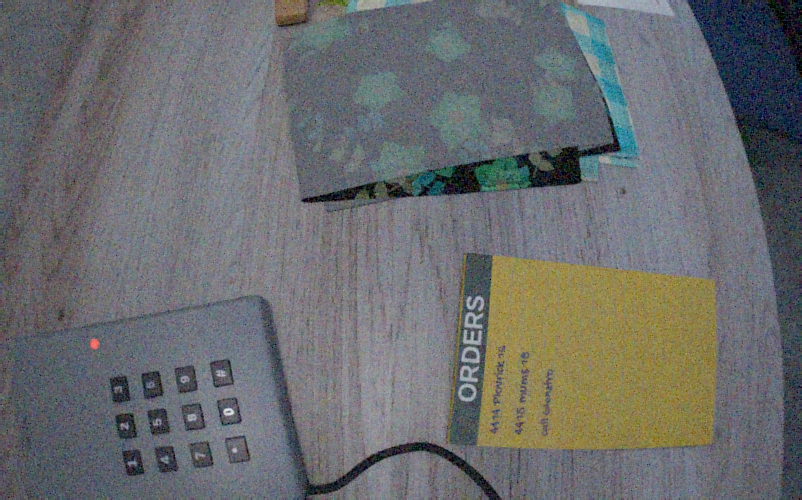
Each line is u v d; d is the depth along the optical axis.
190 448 0.260
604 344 0.309
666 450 0.293
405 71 0.352
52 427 0.246
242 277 0.332
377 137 0.346
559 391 0.300
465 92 0.346
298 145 0.348
